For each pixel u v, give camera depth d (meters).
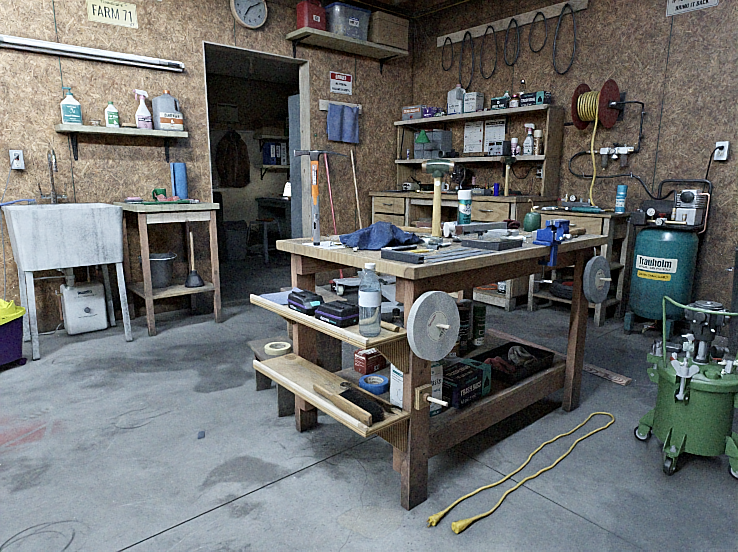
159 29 3.468
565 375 2.199
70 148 3.229
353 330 1.434
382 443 1.944
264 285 4.757
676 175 3.367
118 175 3.440
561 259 2.021
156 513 1.535
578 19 3.739
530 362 2.163
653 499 1.613
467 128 4.642
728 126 3.112
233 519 1.509
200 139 3.773
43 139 3.127
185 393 2.383
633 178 3.580
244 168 6.390
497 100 4.115
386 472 1.754
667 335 3.118
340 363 2.264
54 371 2.643
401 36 4.513
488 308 3.960
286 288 2.413
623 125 3.588
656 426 1.843
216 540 1.422
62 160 3.210
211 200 3.903
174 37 3.541
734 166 3.114
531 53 4.064
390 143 5.041
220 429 2.046
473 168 4.652
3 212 3.050
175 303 3.841
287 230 6.176
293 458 1.838
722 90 3.113
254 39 3.932
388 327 1.430
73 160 3.251
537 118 4.094
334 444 1.935
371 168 4.927
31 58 3.024
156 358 2.838
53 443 1.933
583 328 2.167
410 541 1.422
